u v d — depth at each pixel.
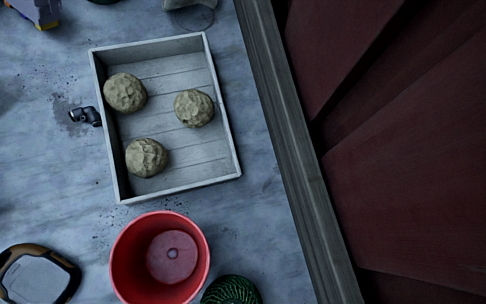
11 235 0.457
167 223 0.430
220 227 0.474
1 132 0.488
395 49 0.247
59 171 0.479
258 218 0.481
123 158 0.485
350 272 0.355
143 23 0.542
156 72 0.521
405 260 0.263
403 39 0.237
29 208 0.466
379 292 0.370
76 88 0.509
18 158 0.480
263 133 0.512
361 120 0.315
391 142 0.241
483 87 0.163
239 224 0.477
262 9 0.423
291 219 0.483
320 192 0.373
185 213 0.476
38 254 0.433
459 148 0.184
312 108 0.381
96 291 0.447
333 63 0.305
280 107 0.410
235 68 0.535
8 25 0.525
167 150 0.491
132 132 0.496
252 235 0.475
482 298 0.228
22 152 0.483
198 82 0.522
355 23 0.257
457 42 0.197
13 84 0.505
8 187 0.471
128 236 0.387
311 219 0.389
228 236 0.472
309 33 0.345
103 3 0.540
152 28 0.541
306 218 0.409
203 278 0.367
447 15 0.200
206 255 0.374
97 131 0.496
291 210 0.480
